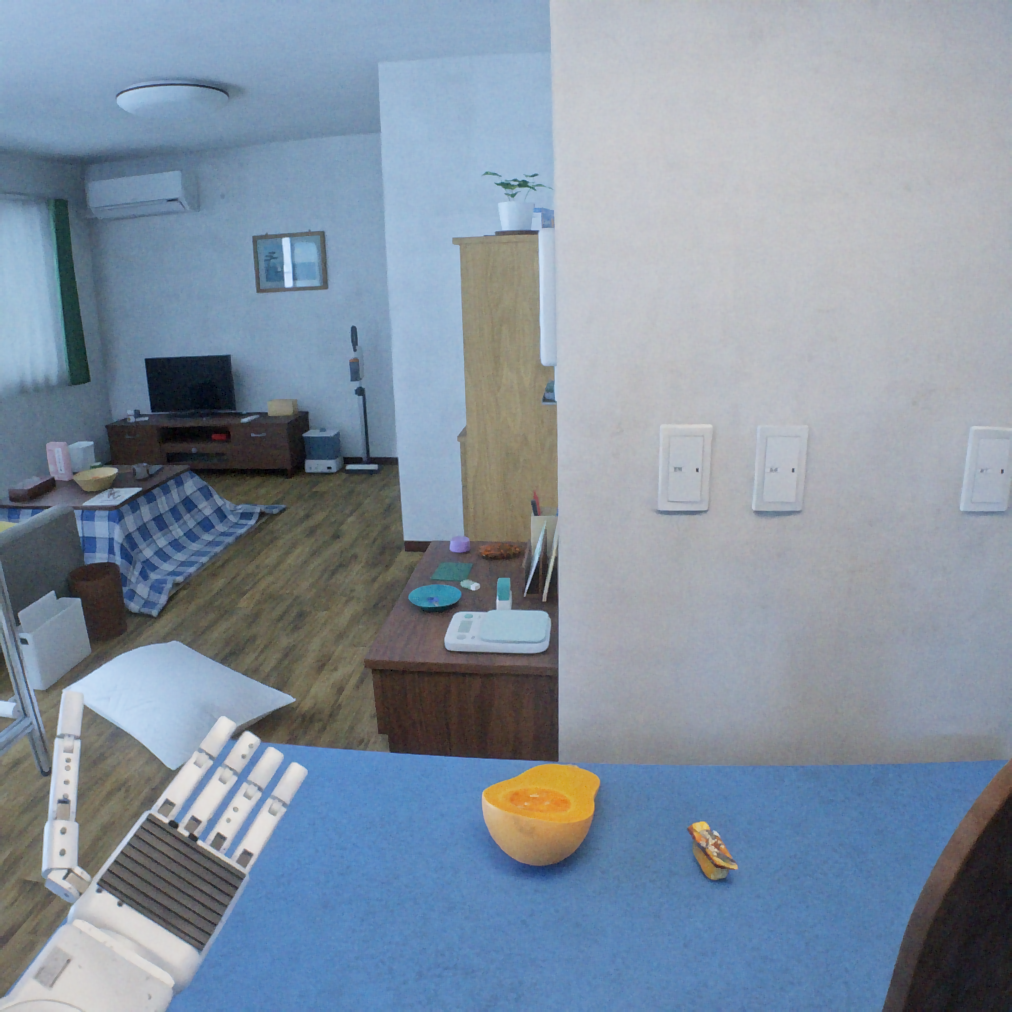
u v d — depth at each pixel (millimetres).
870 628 1047
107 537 3558
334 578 3619
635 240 942
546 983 688
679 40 869
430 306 3596
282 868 845
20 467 4827
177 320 5602
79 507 3548
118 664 2460
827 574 1033
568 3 871
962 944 402
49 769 2114
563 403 1010
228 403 5523
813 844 852
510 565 1754
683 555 1049
